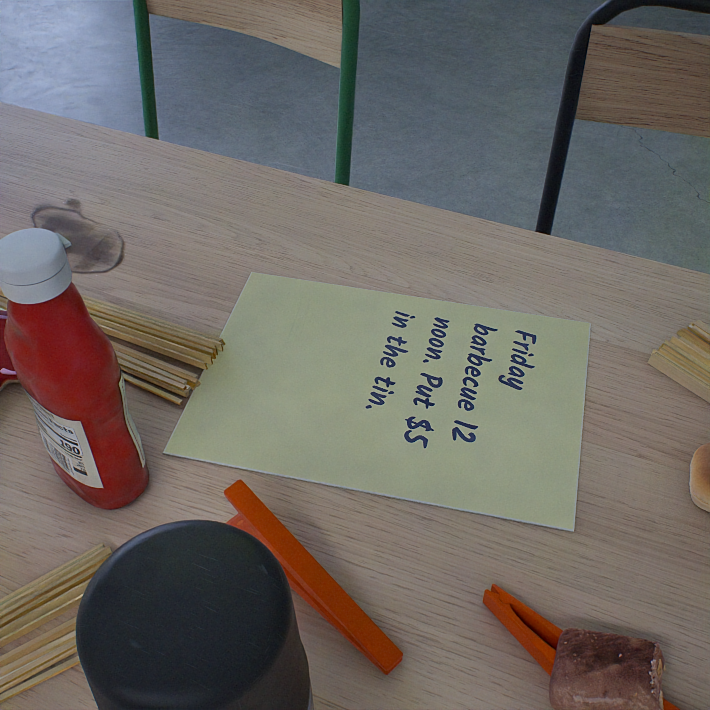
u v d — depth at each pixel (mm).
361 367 719
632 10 2815
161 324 744
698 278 792
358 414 684
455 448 660
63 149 950
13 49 2684
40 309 515
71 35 2743
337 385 706
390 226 850
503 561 595
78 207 877
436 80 2522
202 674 267
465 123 2362
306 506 628
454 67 2573
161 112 2420
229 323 757
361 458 655
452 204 2113
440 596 578
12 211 874
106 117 2406
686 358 711
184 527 304
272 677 279
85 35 2742
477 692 533
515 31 2725
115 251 829
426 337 742
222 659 271
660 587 580
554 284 789
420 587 582
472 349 732
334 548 604
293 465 651
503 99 2445
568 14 2801
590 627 561
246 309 769
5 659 545
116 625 279
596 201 2114
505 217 2075
